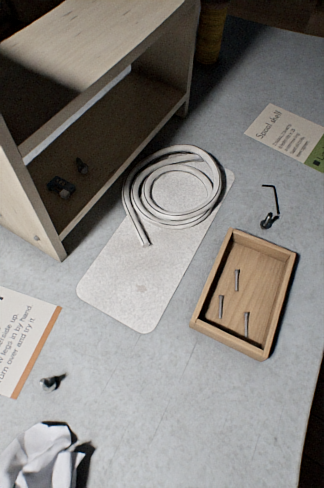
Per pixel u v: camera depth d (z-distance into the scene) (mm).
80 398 480
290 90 872
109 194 675
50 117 403
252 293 566
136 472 437
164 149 714
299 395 491
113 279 575
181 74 715
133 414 471
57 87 434
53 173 608
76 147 645
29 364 501
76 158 619
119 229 629
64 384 489
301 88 877
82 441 453
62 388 486
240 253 606
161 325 538
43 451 438
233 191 689
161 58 713
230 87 872
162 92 742
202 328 509
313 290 578
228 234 591
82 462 442
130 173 685
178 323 540
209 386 493
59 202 574
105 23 517
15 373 494
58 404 475
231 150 751
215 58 897
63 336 525
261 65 928
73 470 413
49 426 440
